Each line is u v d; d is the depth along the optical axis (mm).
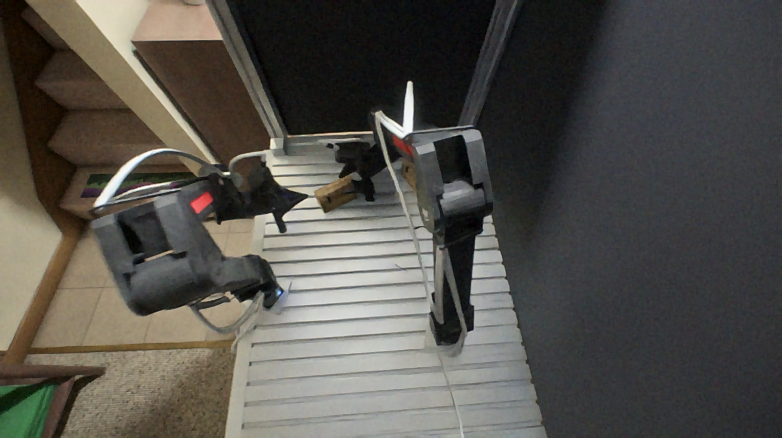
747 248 251
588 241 438
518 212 645
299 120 857
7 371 1053
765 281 241
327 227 775
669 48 306
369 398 608
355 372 629
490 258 742
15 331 1424
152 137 1600
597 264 423
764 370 245
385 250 749
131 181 1688
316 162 866
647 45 329
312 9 598
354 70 726
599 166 409
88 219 1761
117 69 910
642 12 333
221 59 935
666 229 320
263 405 602
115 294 1590
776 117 229
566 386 512
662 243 326
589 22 412
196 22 915
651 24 324
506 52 657
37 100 1532
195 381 1415
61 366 1235
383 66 722
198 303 439
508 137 671
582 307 460
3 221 1390
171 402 1377
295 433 581
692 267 296
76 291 1595
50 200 1580
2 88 1400
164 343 1485
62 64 1579
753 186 245
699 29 278
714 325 280
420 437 580
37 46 1539
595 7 400
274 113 779
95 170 1720
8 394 1204
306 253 743
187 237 322
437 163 360
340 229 773
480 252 749
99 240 307
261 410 597
